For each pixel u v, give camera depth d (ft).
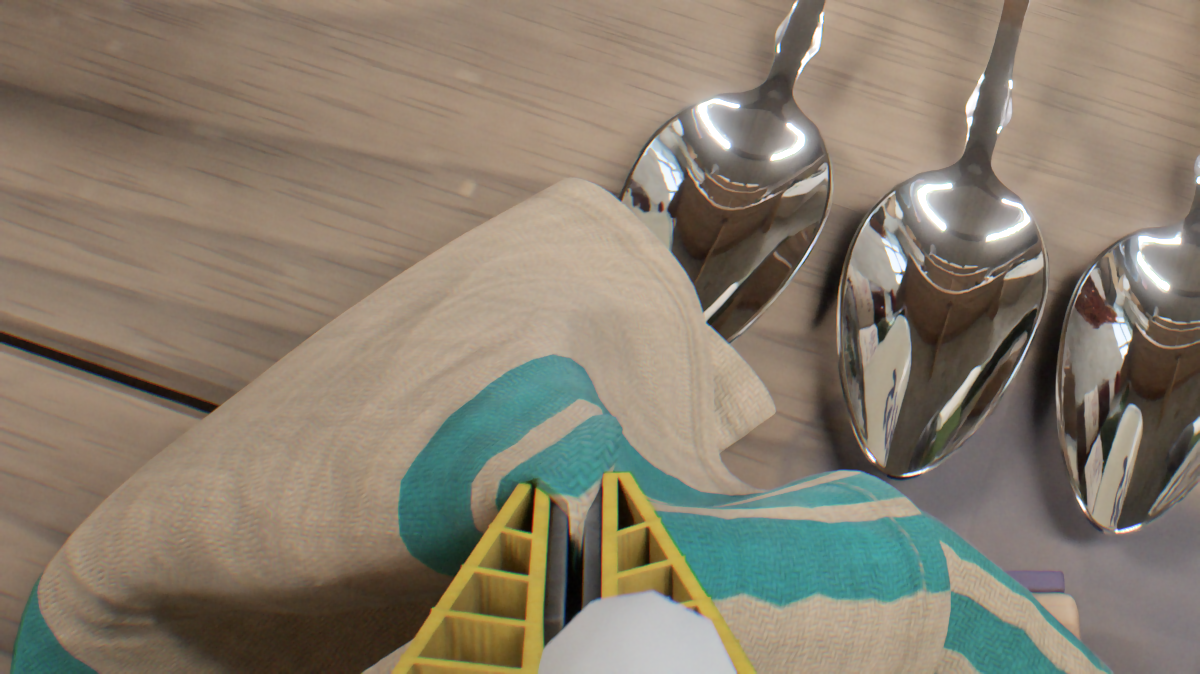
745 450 1.345
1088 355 1.388
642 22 1.502
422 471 0.933
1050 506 1.348
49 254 1.352
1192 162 1.499
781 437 1.353
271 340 1.342
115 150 1.397
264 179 1.400
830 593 1.011
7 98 1.406
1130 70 1.533
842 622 1.017
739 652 0.757
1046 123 1.501
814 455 1.349
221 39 1.451
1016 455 1.363
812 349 1.387
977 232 1.432
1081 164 1.487
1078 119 1.506
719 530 0.965
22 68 1.420
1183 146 1.505
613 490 0.872
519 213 1.296
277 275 1.366
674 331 1.200
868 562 1.036
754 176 1.439
